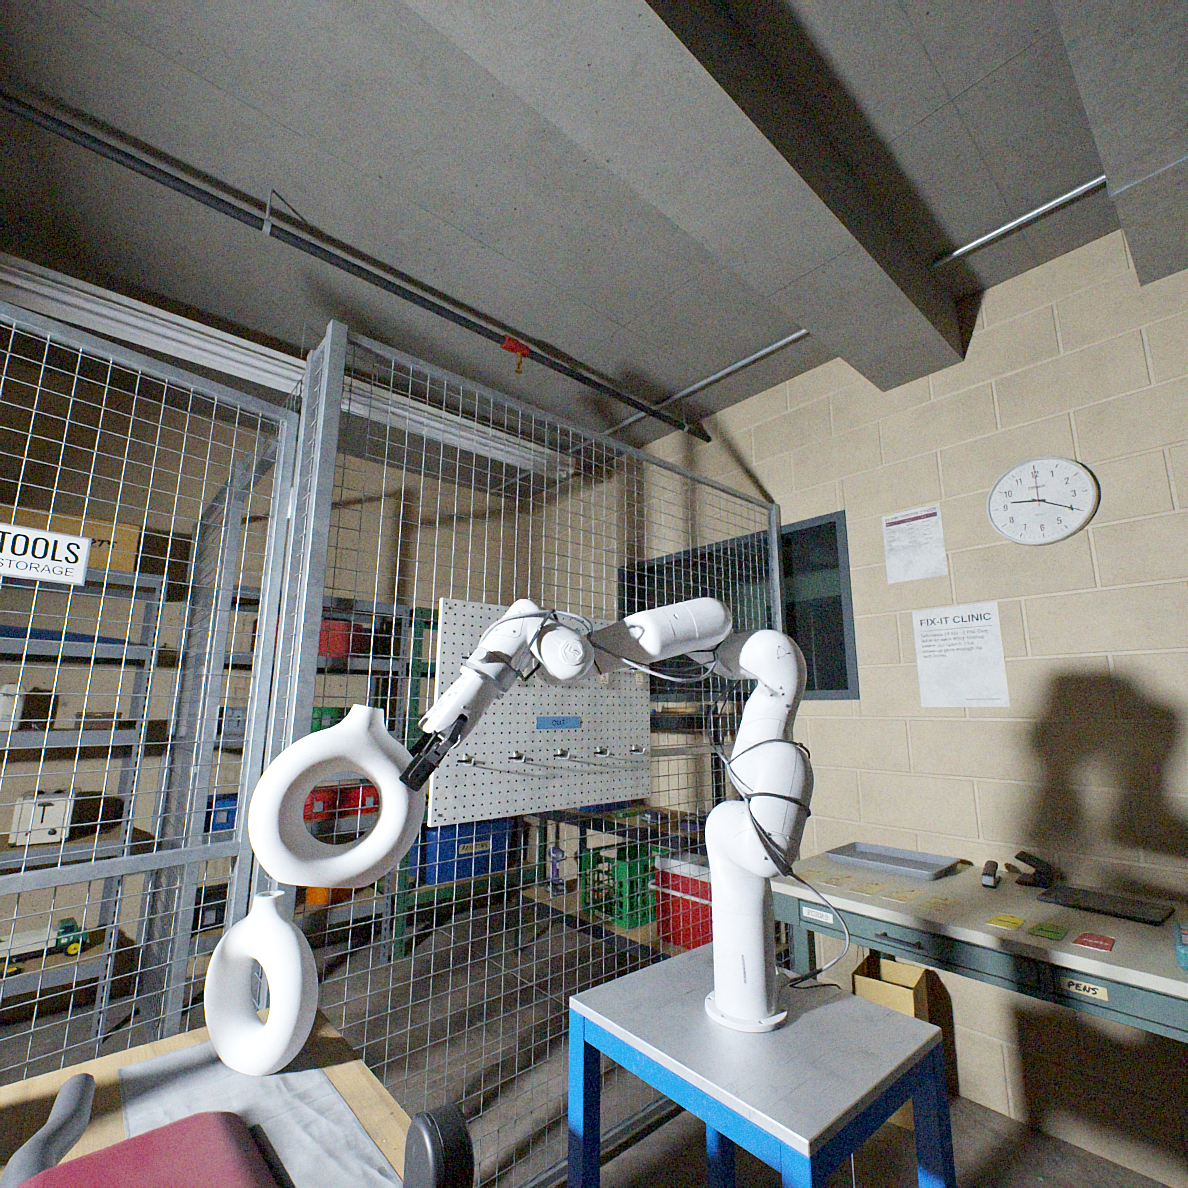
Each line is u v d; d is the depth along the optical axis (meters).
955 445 2.208
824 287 1.834
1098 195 1.792
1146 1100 1.624
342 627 3.134
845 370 2.580
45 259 2.059
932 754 2.131
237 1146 0.375
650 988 0.994
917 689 2.196
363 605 3.122
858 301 1.896
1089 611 1.849
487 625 1.582
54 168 1.712
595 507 3.767
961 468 2.179
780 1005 0.917
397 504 3.817
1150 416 1.798
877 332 2.051
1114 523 1.834
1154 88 1.264
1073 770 1.829
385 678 3.602
